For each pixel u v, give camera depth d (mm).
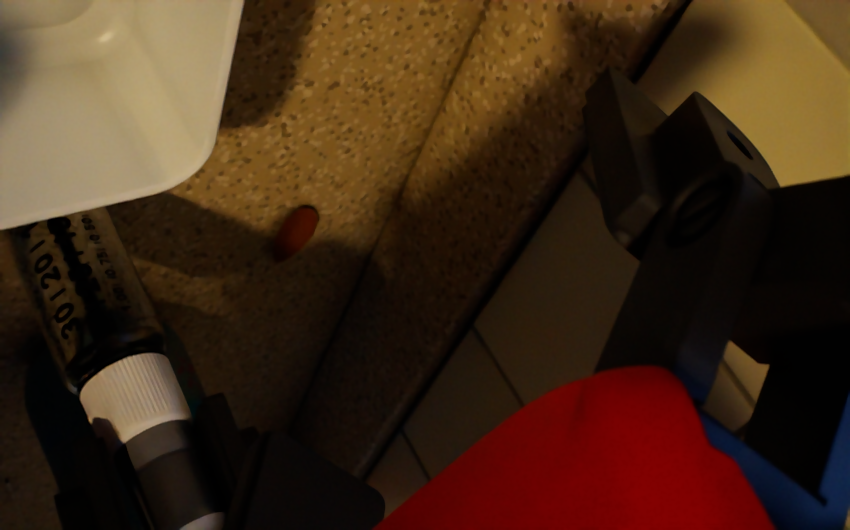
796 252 84
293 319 433
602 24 267
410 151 363
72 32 216
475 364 386
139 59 217
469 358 389
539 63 294
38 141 202
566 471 72
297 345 462
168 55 206
